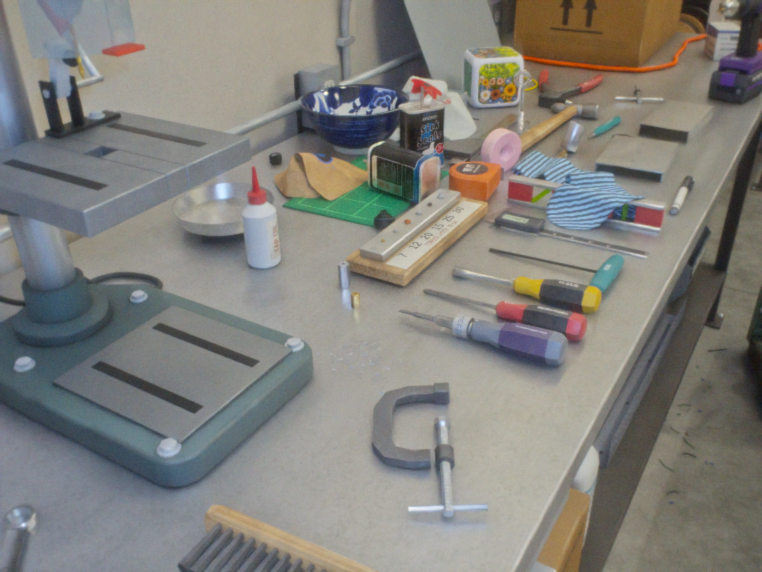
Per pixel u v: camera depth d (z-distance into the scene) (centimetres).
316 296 90.1
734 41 182.8
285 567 53.5
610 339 81.0
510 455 65.7
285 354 73.6
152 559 56.7
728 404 208.3
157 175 58.4
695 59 187.5
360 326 84.2
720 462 188.7
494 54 152.8
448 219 103.4
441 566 55.6
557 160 123.7
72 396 69.1
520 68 151.3
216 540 54.6
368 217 108.9
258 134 140.9
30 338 76.0
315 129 131.3
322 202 113.9
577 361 77.6
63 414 67.1
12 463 66.1
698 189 116.1
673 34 210.8
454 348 80.1
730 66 153.4
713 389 214.2
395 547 57.2
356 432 68.7
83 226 53.5
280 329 84.0
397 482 63.2
